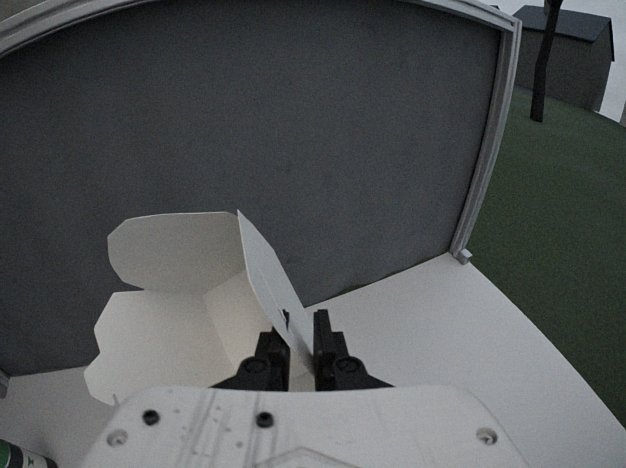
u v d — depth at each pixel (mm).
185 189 326
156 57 228
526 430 292
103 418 338
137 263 173
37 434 271
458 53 353
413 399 57
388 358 452
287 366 111
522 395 346
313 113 334
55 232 275
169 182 314
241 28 246
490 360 417
